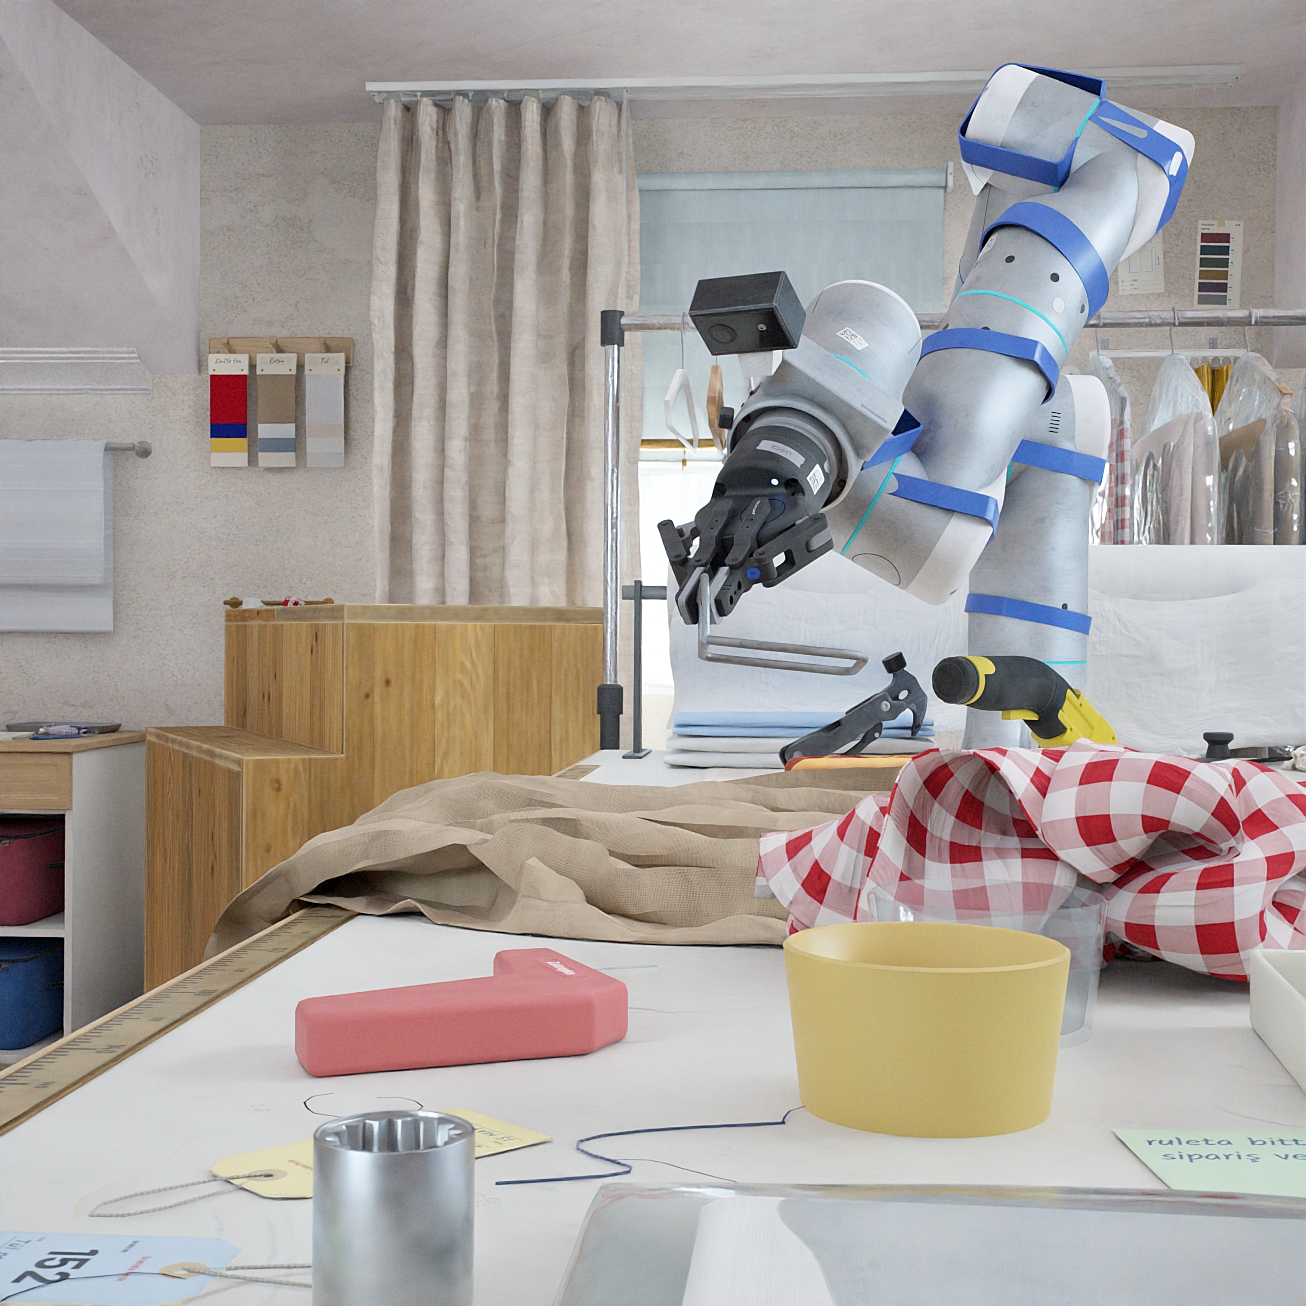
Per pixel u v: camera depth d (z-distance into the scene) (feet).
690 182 14.361
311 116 14.598
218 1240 1.460
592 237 13.497
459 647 9.908
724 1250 1.186
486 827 3.428
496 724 10.000
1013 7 11.980
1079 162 5.077
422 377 13.657
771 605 7.100
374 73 13.466
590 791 3.700
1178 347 14.251
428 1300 1.231
